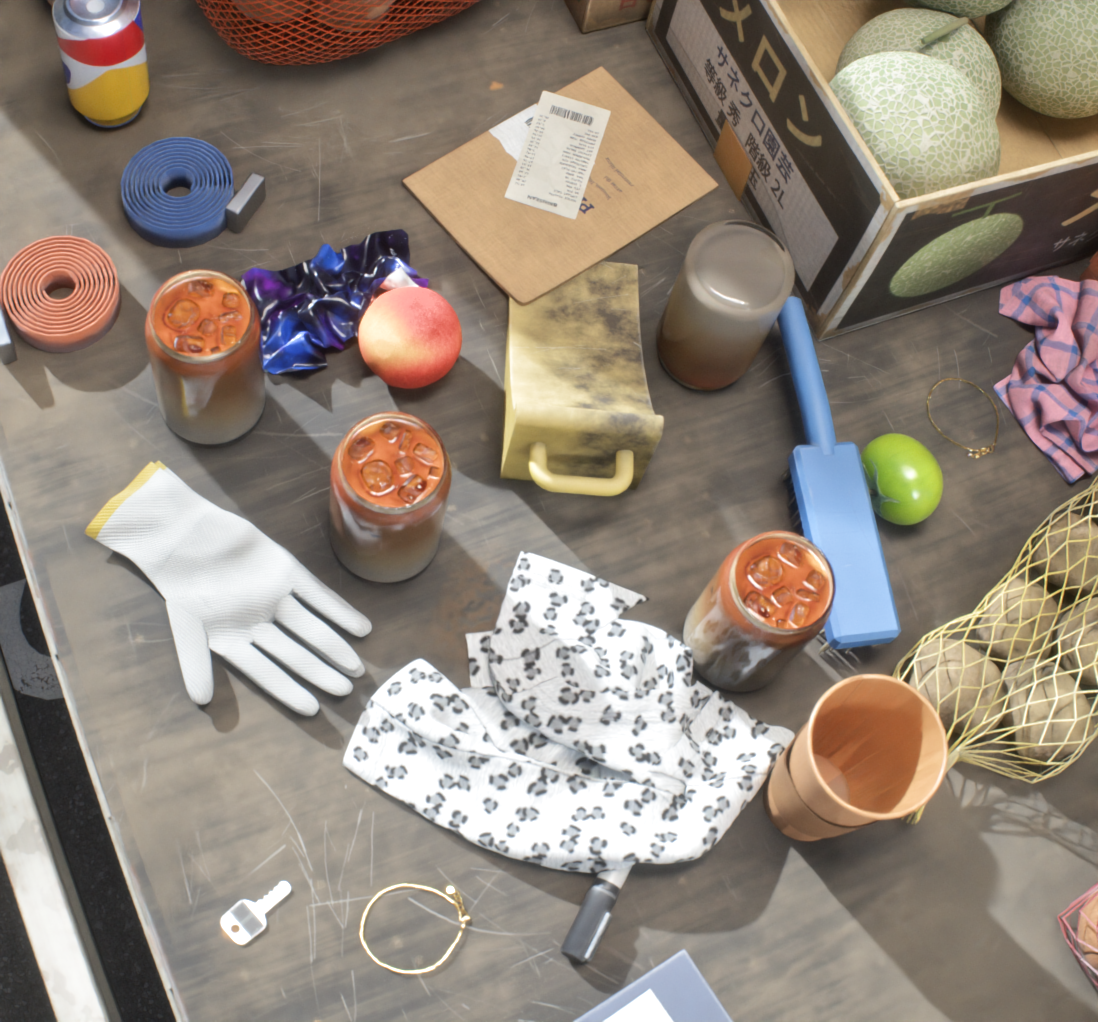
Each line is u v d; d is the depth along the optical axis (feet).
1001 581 3.577
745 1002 3.168
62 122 3.848
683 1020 3.124
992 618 3.486
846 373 3.833
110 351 3.599
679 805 3.261
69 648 3.295
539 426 3.333
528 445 3.422
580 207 3.916
